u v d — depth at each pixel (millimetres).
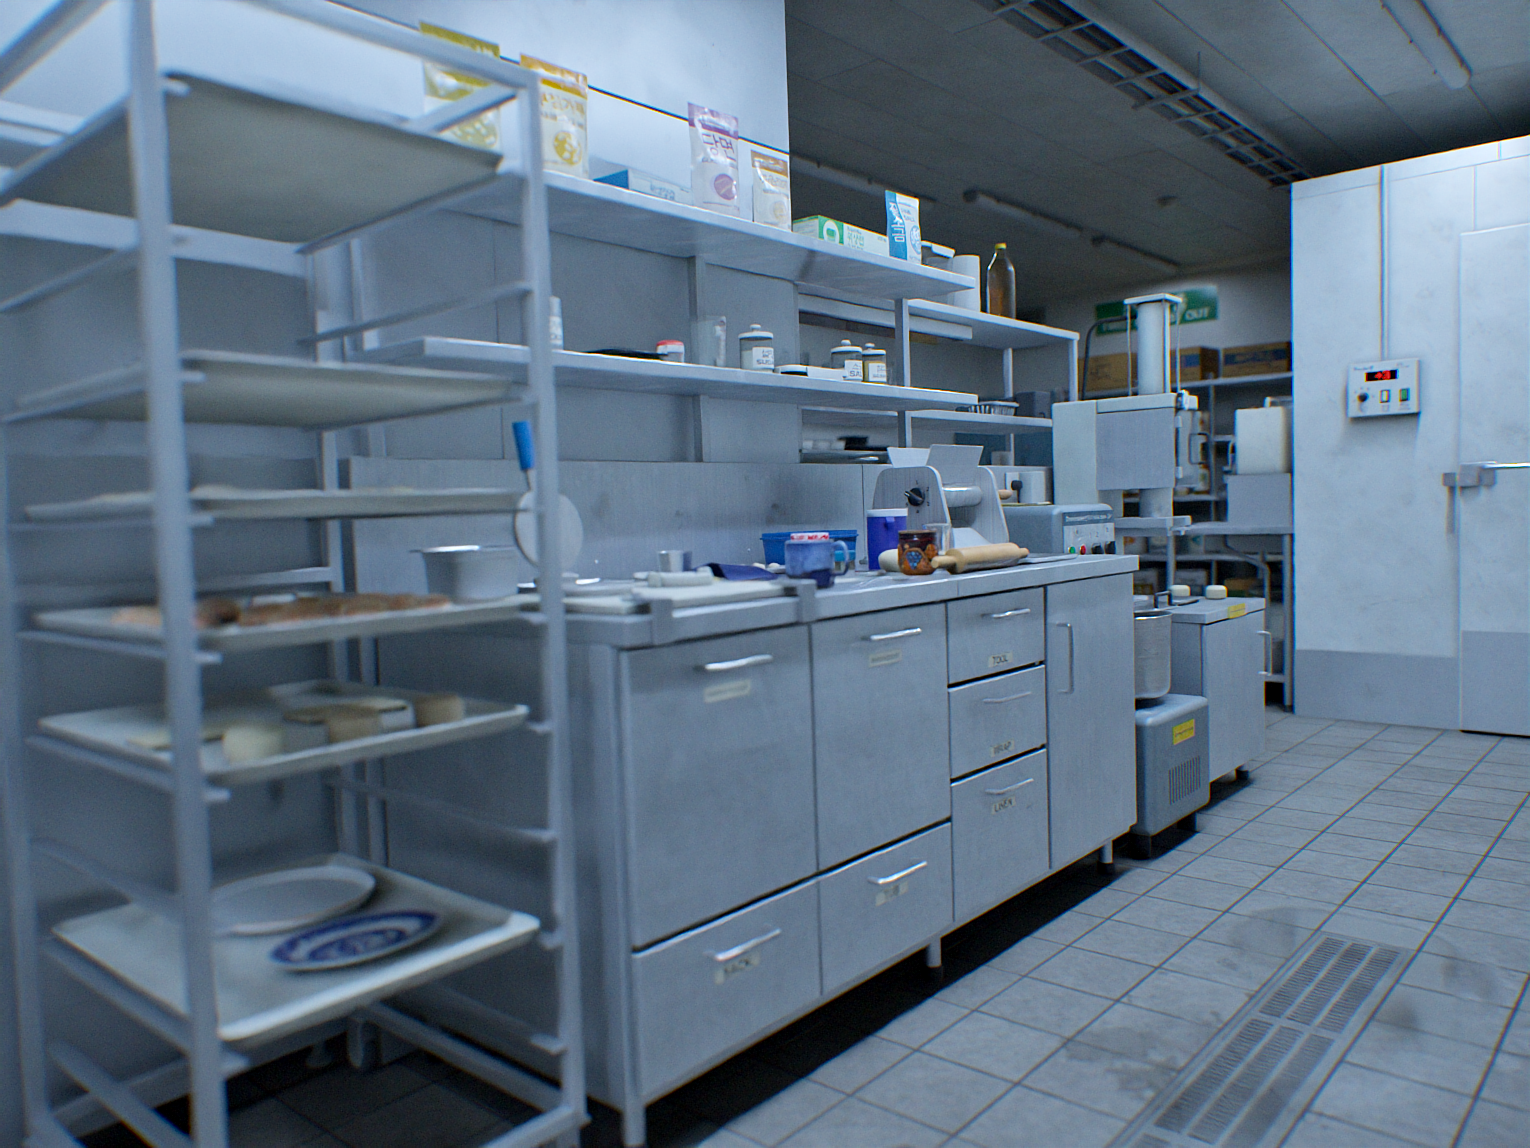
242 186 1601
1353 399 4800
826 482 3077
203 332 1897
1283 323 7565
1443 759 4186
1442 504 4672
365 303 2059
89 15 1309
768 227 2561
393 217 1760
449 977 1982
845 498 3142
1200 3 3705
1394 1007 2198
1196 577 7673
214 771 1288
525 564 2325
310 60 2032
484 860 1889
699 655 1759
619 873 1669
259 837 1979
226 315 1926
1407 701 4800
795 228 2839
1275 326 7599
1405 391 4662
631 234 2481
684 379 2394
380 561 2079
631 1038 1691
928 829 2271
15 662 1646
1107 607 2871
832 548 2094
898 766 2174
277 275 1991
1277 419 5152
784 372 2782
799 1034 2166
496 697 1838
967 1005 2268
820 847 1995
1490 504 4498
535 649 1763
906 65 4145
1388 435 4786
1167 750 3153
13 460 1693
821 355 7492
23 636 1625
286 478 2008
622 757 1666
